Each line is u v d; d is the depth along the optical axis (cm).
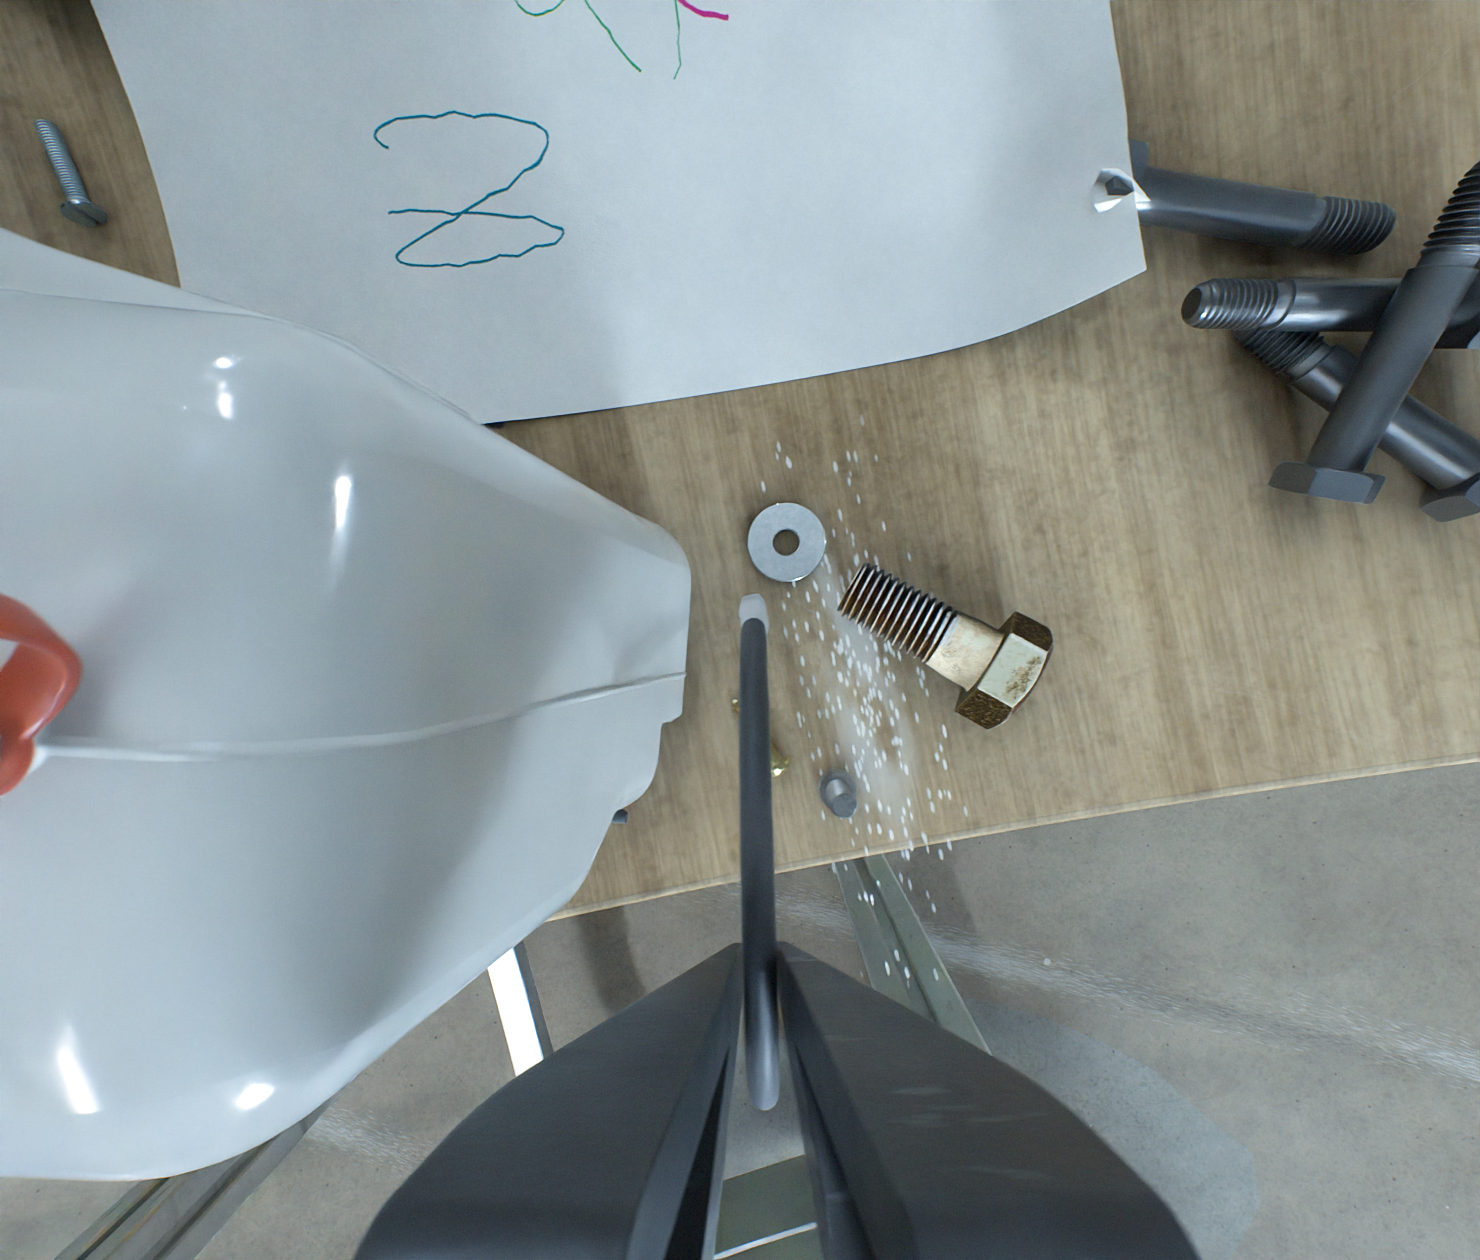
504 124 25.1
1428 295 21.5
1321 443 23.1
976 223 24.7
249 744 7.8
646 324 25.1
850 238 24.9
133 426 7.6
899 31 24.8
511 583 11.2
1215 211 23.4
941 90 24.8
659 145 25.0
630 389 25.1
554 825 13.6
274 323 8.6
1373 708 24.9
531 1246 6.0
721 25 24.9
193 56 25.1
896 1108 7.6
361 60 25.1
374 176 25.1
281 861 8.0
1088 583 25.0
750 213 25.0
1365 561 24.8
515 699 11.6
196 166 25.3
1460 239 21.2
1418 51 24.6
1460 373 24.7
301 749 8.0
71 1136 7.8
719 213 25.0
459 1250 6.0
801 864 25.4
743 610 17.9
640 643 18.4
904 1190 6.4
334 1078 8.8
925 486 25.0
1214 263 24.8
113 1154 7.9
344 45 25.1
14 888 7.7
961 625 22.8
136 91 25.0
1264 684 24.9
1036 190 24.1
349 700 8.3
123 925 7.6
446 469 9.4
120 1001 7.6
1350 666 24.9
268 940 8.0
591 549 14.4
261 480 7.7
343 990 8.5
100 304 8.6
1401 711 24.8
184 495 7.6
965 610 25.1
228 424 7.7
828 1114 9.1
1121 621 25.0
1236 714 24.9
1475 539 24.7
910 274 24.9
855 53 24.8
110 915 7.6
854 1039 9.1
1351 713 24.9
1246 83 24.7
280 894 8.0
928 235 24.9
